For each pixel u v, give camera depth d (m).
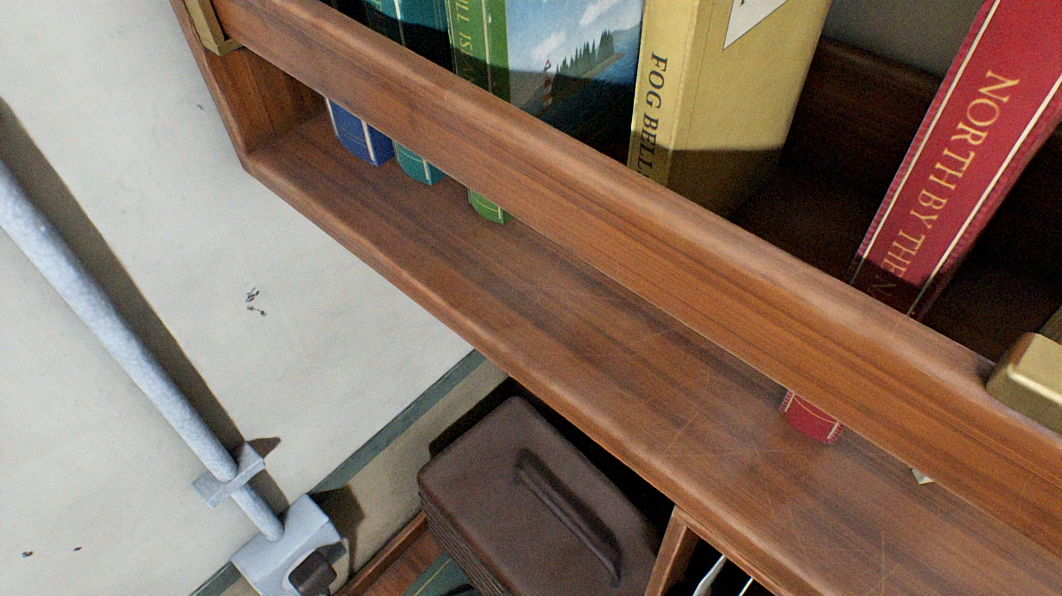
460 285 0.342
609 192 0.214
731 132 0.304
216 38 0.342
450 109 0.247
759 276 0.191
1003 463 0.171
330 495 0.711
